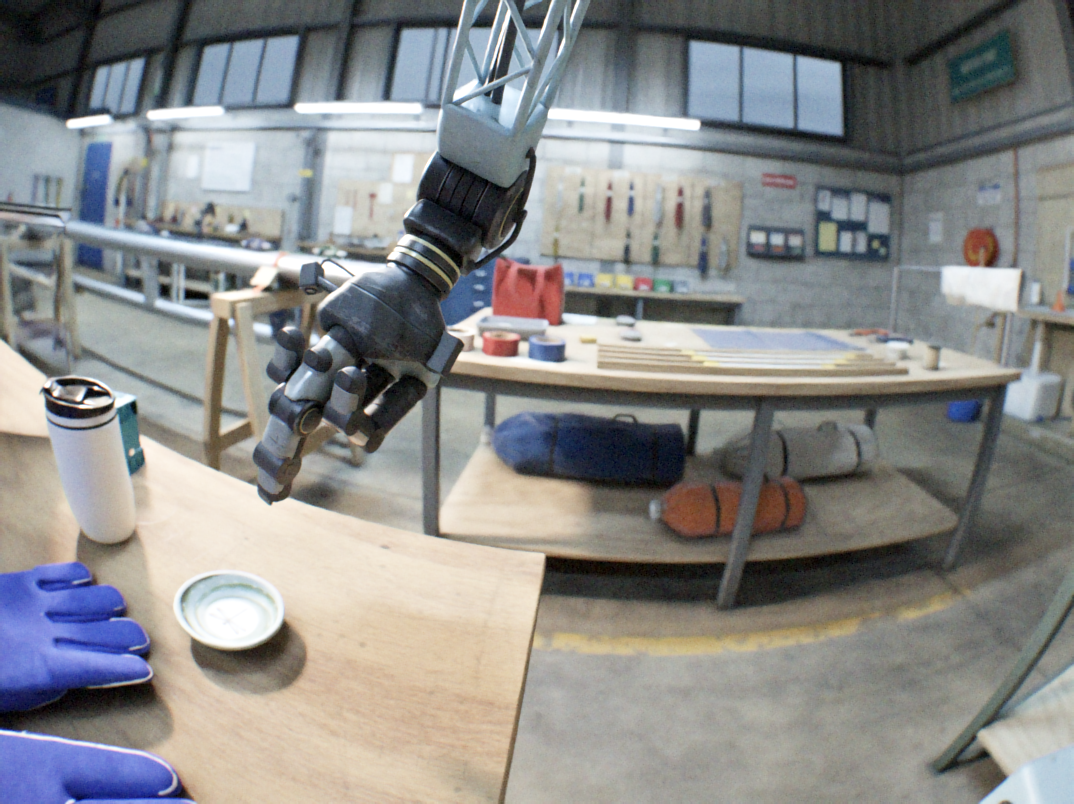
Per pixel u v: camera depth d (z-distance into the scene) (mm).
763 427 1176
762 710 722
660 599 1225
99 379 1867
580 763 590
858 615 1030
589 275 4666
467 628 296
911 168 4462
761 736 632
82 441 224
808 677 811
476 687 232
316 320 4808
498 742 183
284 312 1778
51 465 266
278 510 399
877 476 1655
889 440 2482
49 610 88
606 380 1157
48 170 4453
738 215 4769
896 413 2980
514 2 307
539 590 360
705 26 5056
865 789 352
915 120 4707
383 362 344
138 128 5010
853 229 4733
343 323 299
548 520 1385
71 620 102
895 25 4994
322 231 4924
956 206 3763
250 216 4925
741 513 1171
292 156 4970
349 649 241
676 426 1804
